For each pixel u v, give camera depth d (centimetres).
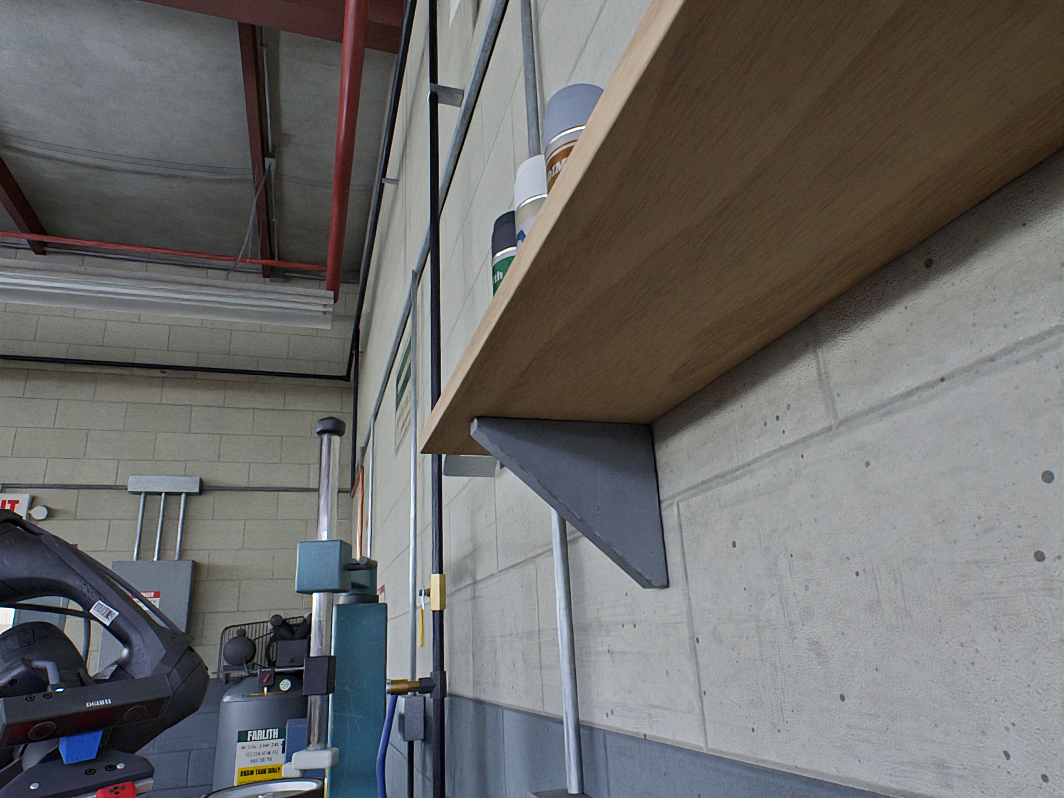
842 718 41.1
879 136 28.9
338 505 500.0
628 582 69.0
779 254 37.4
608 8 81.7
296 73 369.2
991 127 28.7
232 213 480.2
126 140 405.4
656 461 64.7
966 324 34.5
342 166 357.1
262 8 285.5
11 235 413.1
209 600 455.2
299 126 405.9
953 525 34.7
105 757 61.2
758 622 49.0
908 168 31.0
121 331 492.7
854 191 32.4
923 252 37.2
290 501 490.8
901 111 27.5
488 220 135.4
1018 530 31.5
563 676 78.2
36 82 363.3
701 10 22.6
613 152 28.9
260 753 381.7
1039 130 29.1
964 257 34.8
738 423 52.5
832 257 38.0
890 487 38.5
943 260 36.0
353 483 413.2
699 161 29.7
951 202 33.7
